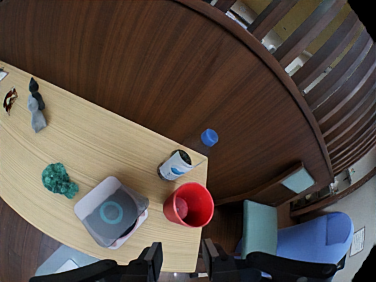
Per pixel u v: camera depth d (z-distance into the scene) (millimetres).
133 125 433
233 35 230
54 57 302
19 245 269
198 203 344
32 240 357
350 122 256
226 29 217
